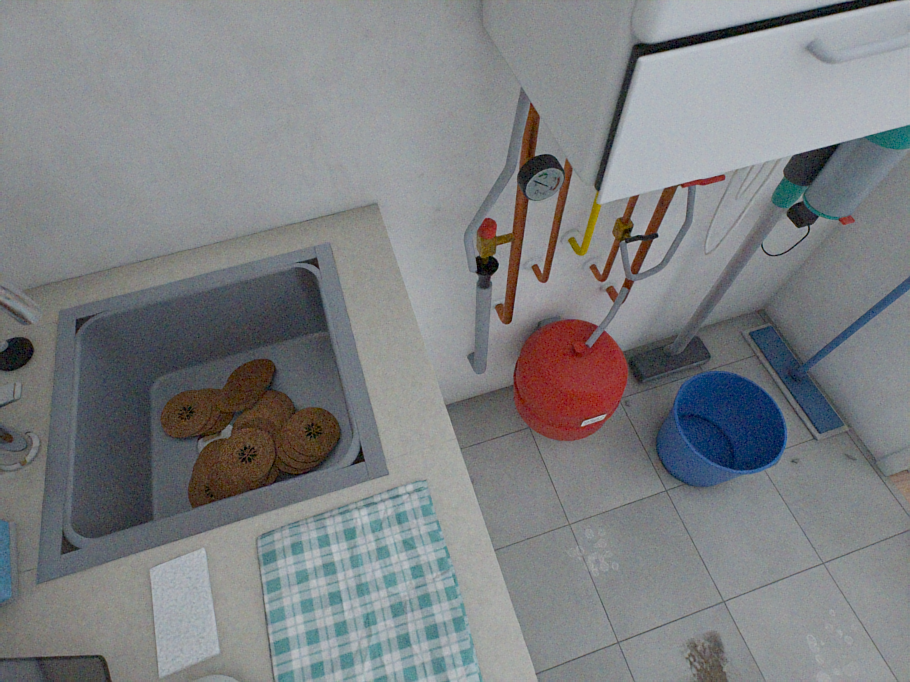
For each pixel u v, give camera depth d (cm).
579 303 135.1
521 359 129.0
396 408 66.7
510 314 114.6
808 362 155.1
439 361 138.0
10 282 76.1
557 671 127.1
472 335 131.8
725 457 152.6
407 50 65.5
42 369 70.7
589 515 145.6
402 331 72.5
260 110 66.2
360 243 80.8
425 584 55.6
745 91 42.8
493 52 69.3
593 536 142.8
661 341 173.3
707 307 138.5
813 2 37.8
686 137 45.2
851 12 39.6
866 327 143.0
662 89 39.9
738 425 148.9
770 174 78.3
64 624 55.0
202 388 88.3
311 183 78.0
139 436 80.5
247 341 89.3
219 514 60.2
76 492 62.8
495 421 160.4
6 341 69.8
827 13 40.4
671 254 105.8
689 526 143.5
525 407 131.7
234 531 59.5
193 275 78.4
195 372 89.9
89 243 74.7
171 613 54.8
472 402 163.8
